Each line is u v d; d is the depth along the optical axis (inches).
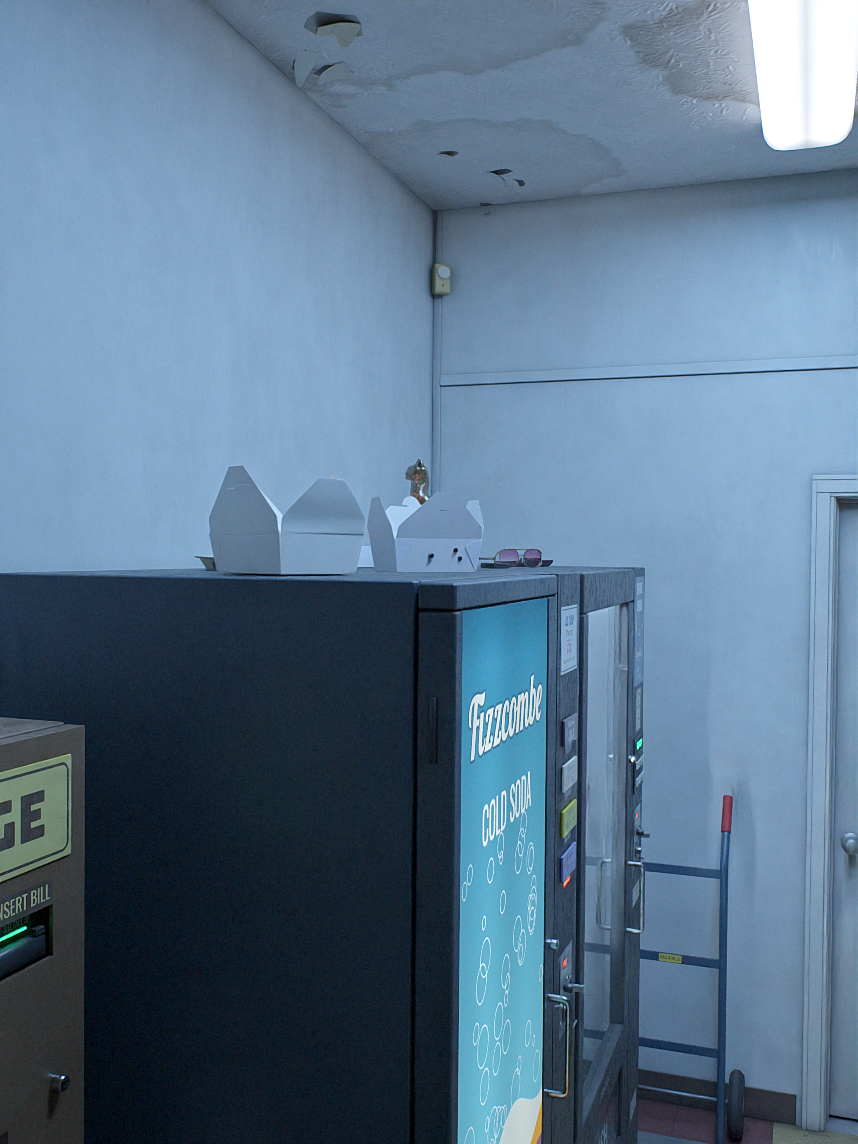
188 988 63.06
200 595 62.34
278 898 61.00
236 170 100.36
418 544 82.03
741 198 138.68
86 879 65.30
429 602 57.69
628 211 143.48
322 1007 60.20
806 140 116.93
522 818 71.65
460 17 97.24
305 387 114.68
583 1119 94.12
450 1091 57.89
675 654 142.43
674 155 130.49
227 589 61.75
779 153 129.54
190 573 70.49
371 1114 59.32
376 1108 59.22
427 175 138.19
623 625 112.31
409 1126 58.72
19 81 72.93
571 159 132.12
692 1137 135.24
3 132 71.57
